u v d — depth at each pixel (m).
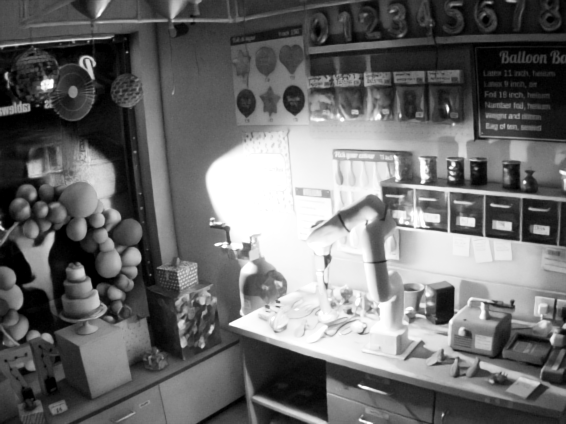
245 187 2.944
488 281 2.160
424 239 2.321
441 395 1.733
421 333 2.080
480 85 1.990
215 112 2.968
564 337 1.557
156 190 3.288
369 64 2.283
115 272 2.917
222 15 2.782
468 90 2.024
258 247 2.759
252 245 2.607
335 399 2.051
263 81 2.693
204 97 2.999
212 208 3.151
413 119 2.133
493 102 1.972
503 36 1.854
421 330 2.106
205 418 3.109
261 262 2.754
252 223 2.969
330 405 2.075
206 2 2.835
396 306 1.928
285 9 2.470
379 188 2.404
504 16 1.866
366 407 1.958
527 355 1.681
